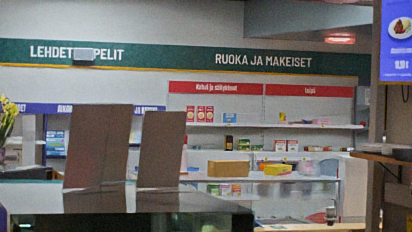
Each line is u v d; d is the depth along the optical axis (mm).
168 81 10751
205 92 10895
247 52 11067
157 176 2818
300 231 6704
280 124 10924
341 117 11477
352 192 7151
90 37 10490
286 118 11247
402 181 4878
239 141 10746
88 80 10504
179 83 10792
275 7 10135
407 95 4808
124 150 2998
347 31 9279
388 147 4503
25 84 10285
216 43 10961
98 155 2777
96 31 10509
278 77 11225
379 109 5068
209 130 10948
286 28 9841
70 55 10409
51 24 10346
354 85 11548
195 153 8972
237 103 11042
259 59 11119
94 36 10504
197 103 10887
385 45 4916
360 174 7166
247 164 7028
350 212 7153
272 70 11177
